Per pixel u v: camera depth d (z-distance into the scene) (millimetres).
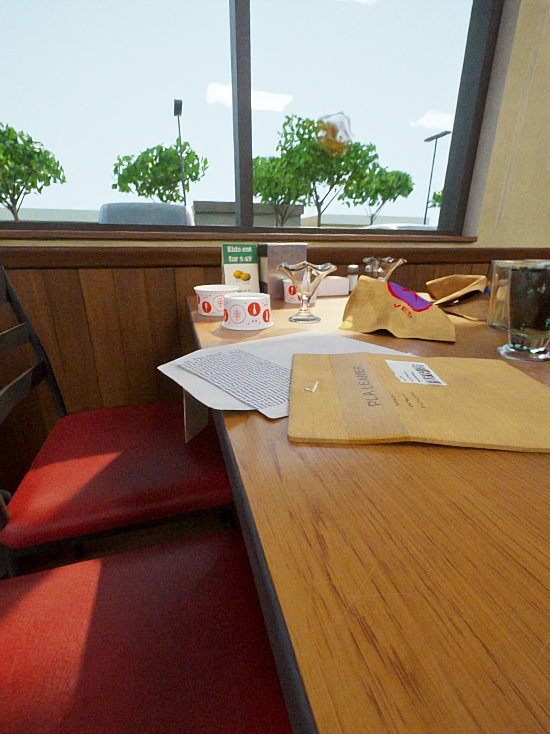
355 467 239
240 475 231
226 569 446
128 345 1081
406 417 290
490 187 1270
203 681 331
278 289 954
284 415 308
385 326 579
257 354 478
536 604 149
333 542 179
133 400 1144
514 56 1134
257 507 202
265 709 313
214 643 363
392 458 249
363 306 665
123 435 752
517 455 254
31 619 385
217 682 331
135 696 319
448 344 535
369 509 201
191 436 739
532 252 1403
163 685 327
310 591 154
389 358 444
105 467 645
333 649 132
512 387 361
